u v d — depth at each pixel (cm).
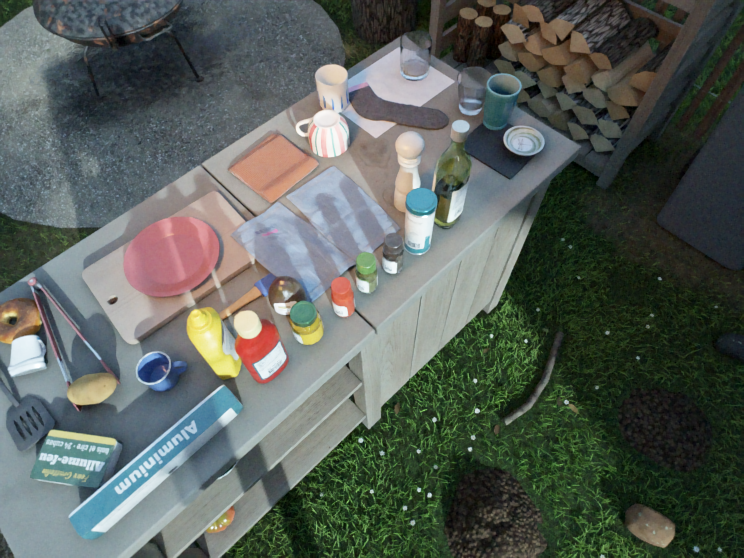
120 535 82.8
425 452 171.0
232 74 269.2
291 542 158.4
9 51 283.8
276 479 151.7
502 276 171.3
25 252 215.7
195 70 263.1
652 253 208.0
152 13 221.8
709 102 251.0
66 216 224.3
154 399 94.0
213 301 104.0
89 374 91.5
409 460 169.8
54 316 103.2
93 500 81.1
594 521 159.3
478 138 124.3
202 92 262.7
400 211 114.3
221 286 105.7
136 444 90.0
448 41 255.2
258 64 272.8
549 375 181.0
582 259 207.3
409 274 106.0
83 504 80.8
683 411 172.6
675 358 185.3
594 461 168.2
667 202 202.5
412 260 107.7
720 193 180.7
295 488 166.3
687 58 180.2
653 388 179.9
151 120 253.3
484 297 175.2
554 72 213.7
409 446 172.1
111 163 239.5
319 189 117.6
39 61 278.7
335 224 112.5
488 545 151.1
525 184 117.3
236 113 254.3
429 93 133.2
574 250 209.1
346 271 106.7
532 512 159.4
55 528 83.5
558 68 214.6
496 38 245.1
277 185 116.4
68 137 248.8
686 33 161.1
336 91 123.9
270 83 264.9
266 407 92.8
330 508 163.0
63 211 225.8
